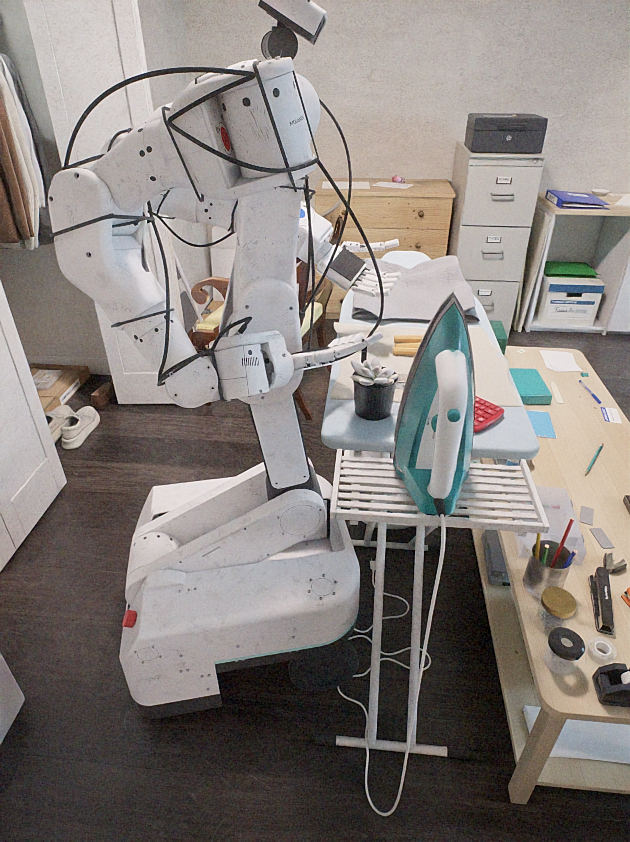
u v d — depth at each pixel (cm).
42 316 279.2
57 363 292.7
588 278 328.5
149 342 79.3
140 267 80.2
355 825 119.8
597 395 186.8
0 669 132.5
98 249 73.8
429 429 76.4
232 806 123.0
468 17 293.8
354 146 334.2
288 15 79.2
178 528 144.7
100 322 242.3
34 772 128.9
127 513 203.3
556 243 350.6
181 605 123.9
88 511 204.3
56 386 272.6
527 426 92.1
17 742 134.7
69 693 145.2
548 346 320.2
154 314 78.5
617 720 95.6
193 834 118.5
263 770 129.2
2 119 189.5
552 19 290.5
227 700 143.5
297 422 119.5
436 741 134.7
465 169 287.8
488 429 91.4
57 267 263.6
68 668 151.2
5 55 194.6
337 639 132.6
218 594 126.4
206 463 228.4
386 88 315.8
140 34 188.3
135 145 70.5
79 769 129.5
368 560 183.7
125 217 75.4
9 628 162.0
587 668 102.9
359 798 124.2
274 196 92.9
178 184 74.1
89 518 201.1
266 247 97.4
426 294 138.9
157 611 122.5
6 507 179.7
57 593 172.8
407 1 292.7
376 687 132.9
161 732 136.7
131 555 140.0
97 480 219.4
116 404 268.0
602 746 121.4
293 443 122.2
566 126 316.9
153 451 235.6
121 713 140.7
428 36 300.2
